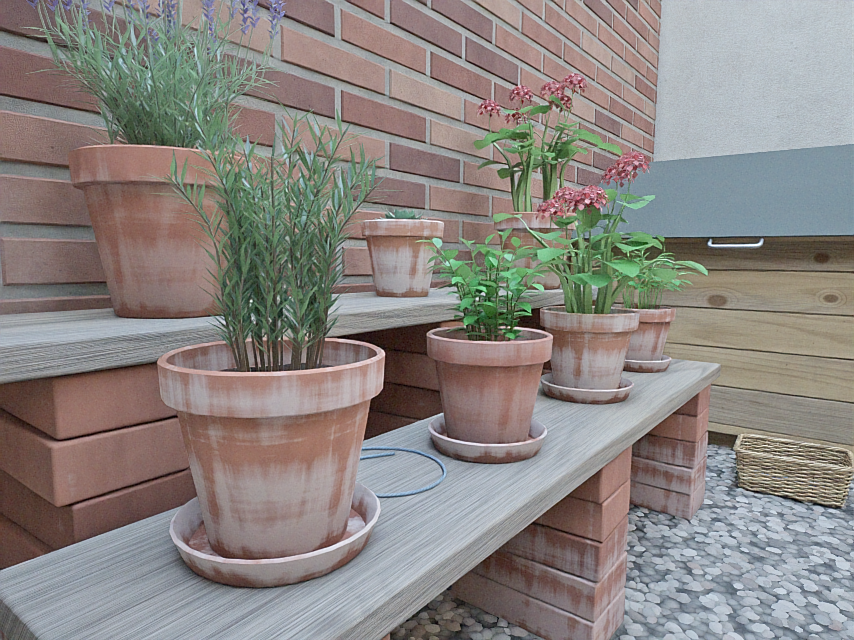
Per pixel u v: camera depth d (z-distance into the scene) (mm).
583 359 924
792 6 2154
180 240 588
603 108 2011
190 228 590
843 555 1059
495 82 1437
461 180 1354
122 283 597
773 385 1542
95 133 711
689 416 1180
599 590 768
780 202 1559
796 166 1681
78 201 702
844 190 1506
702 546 1087
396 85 1144
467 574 894
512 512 536
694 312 1647
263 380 376
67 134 687
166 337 526
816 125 2139
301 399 385
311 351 466
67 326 536
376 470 630
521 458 659
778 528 1156
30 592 397
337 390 400
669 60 2427
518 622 840
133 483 518
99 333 491
